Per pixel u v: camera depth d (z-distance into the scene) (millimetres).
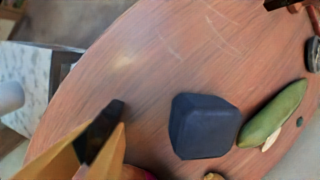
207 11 107
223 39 115
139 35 106
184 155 93
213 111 87
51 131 117
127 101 119
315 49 111
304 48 131
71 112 115
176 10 104
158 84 119
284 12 113
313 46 110
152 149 136
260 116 118
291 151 180
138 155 136
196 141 89
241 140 118
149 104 122
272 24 116
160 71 116
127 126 126
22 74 226
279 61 129
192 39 112
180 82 121
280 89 140
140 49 109
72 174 59
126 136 128
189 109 86
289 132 169
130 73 114
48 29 778
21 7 596
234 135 96
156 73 116
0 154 181
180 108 95
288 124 162
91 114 118
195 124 87
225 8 107
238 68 124
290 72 136
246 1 107
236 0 106
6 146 222
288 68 134
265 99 139
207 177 141
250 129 115
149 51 111
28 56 219
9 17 517
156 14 103
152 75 116
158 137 132
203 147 92
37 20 731
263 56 124
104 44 104
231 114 89
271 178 177
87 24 830
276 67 130
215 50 117
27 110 251
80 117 118
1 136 220
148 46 110
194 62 118
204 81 123
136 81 116
